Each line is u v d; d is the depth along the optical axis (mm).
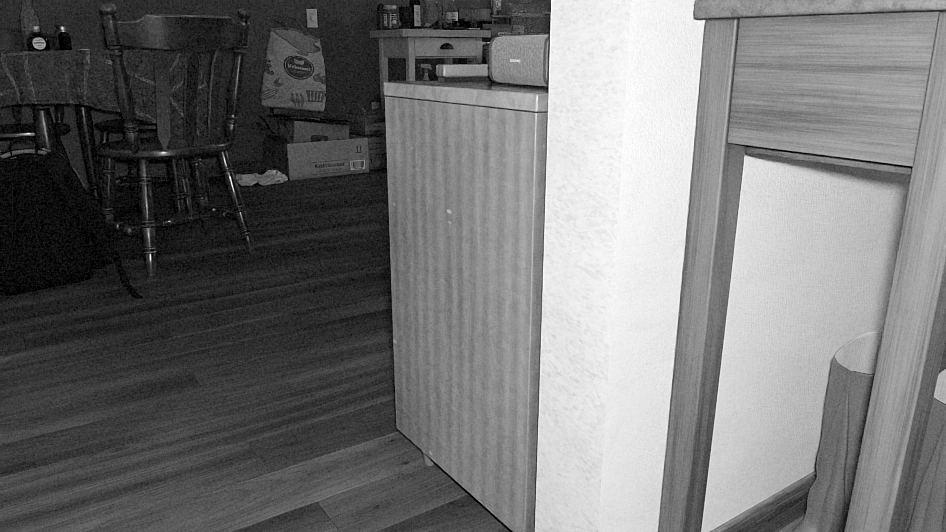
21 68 2338
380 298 2215
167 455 1351
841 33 592
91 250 2372
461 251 1025
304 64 4192
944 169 539
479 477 1090
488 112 914
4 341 1881
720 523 1023
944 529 833
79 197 2252
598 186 760
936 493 822
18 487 1247
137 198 3727
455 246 1037
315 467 1315
